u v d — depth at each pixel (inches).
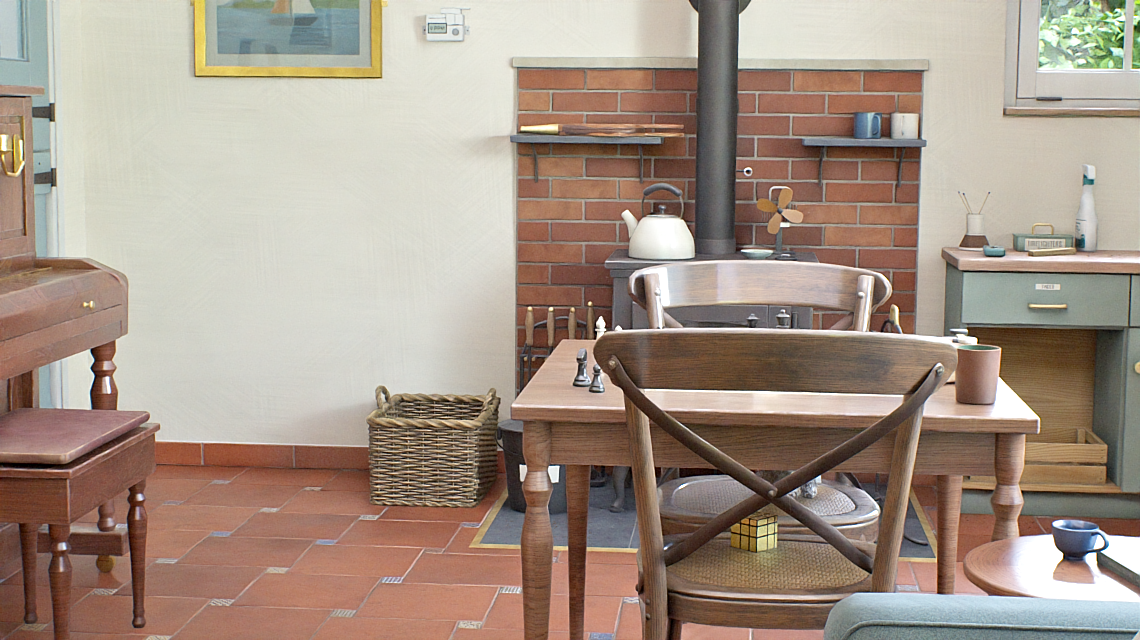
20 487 141.76
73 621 164.58
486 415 216.57
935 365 102.76
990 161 222.57
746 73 223.32
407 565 185.93
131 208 233.59
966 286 207.16
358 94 229.07
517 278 229.28
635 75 224.64
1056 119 221.24
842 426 108.79
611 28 225.10
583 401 112.02
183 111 231.47
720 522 106.56
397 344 232.32
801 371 101.47
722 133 214.81
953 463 109.63
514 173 228.34
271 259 232.61
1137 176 221.11
